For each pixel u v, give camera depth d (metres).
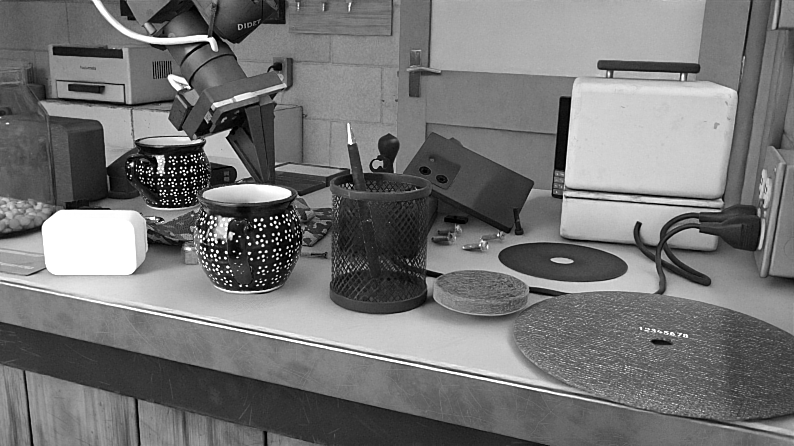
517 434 0.475
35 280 0.628
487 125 2.280
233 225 0.550
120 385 0.657
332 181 0.584
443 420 0.494
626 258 0.736
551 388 0.463
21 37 3.143
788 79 0.983
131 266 0.644
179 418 0.661
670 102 0.727
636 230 0.761
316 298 0.604
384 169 0.928
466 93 2.290
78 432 0.716
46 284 0.620
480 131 2.309
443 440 0.544
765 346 0.519
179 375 0.628
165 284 0.627
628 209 0.762
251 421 0.609
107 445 0.705
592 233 0.777
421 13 2.302
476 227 0.838
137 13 0.772
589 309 0.581
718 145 0.726
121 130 2.518
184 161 0.858
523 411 0.470
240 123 0.807
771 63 1.917
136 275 0.647
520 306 0.565
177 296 0.600
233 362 0.550
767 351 0.511
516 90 2.212
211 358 0.557
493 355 0.506
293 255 0.611
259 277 0.597
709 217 0.724
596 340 0.522
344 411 0.571
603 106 0.744
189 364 0.620
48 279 0.631
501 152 2.291
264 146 0.796
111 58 2.496
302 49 2.659
